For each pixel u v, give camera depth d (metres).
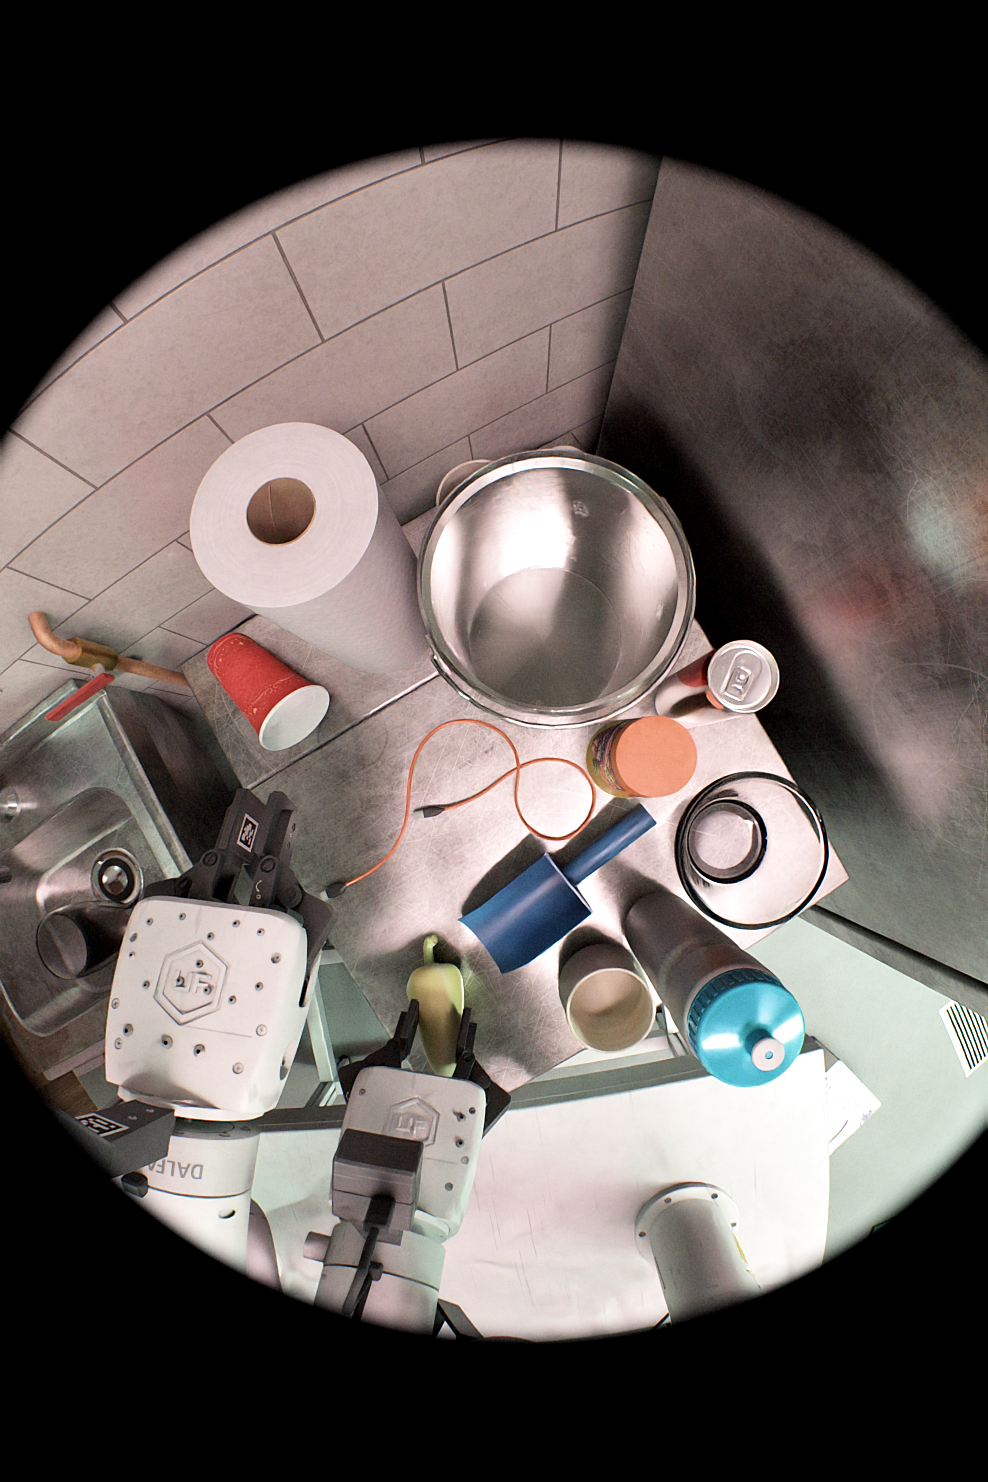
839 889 0.691
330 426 0.429
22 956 0.603
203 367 0.309
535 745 0.533
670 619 0.369
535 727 0.366
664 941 0.398
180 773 0.630
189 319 0.271
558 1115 0.546
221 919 0.260
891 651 0.376
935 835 0.436
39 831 0.567
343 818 0.529
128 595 0.467
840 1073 1.244
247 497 0.310
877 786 0.486
